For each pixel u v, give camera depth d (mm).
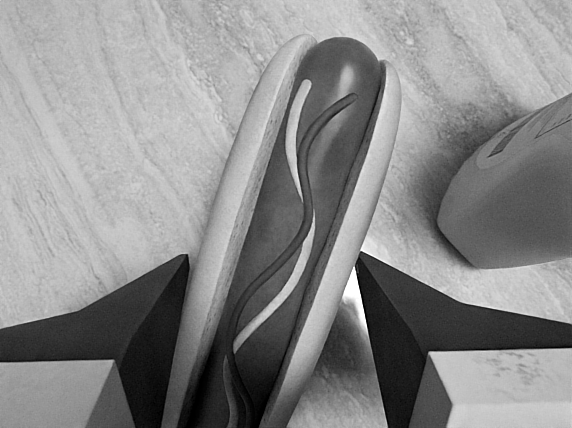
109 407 67
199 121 199
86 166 193
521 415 64
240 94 202
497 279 189
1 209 188
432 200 195
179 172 194
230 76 204
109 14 208
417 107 204
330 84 97
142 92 201
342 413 176
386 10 214
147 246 186
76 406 61
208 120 199
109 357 73
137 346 81
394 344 91
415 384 78
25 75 200
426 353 74
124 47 205
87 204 189
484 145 183
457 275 188
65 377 66
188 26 208
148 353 88
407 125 202
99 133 196
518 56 211
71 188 190
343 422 175
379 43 210
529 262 148
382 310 100
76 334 79
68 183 191
